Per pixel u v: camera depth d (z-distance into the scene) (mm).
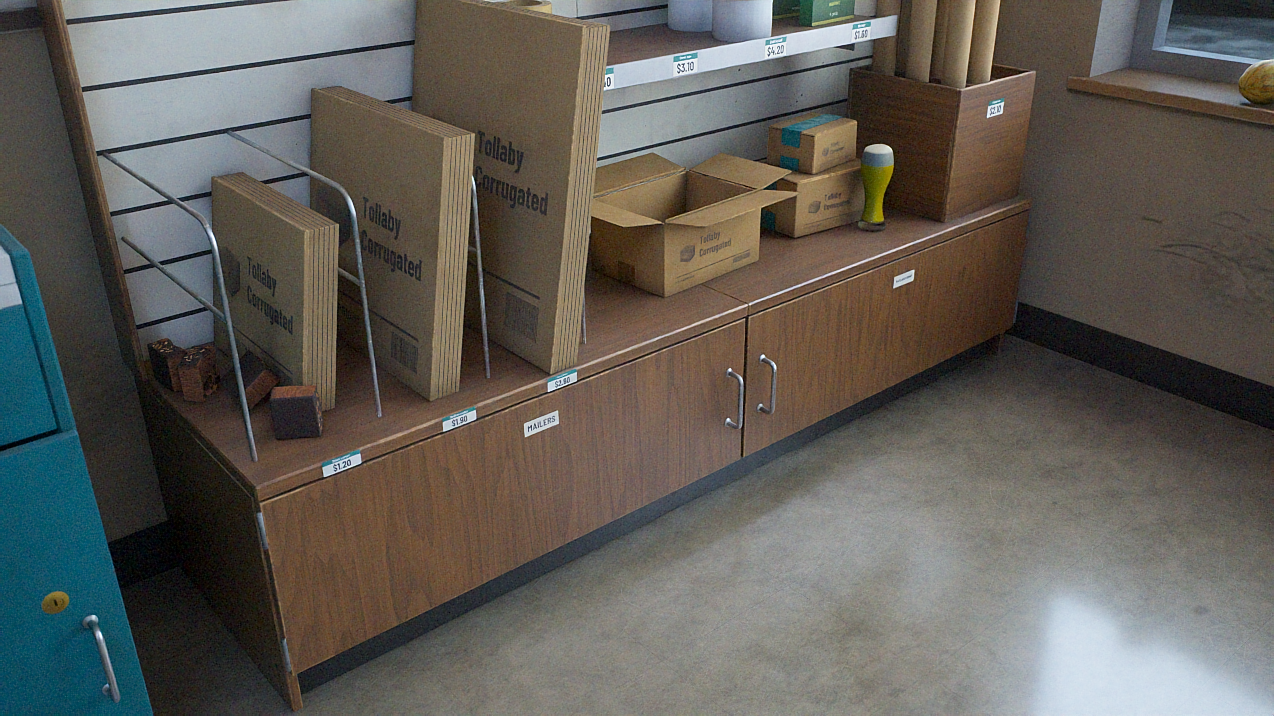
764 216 2459
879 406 2602
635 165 2342
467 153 1642
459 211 1667
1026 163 2782
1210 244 2487
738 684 1781
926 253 2429
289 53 1875
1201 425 2518
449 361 1749
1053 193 2748
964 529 2161
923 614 1933
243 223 1765
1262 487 2286
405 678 1800
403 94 2039
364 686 1784
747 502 2252
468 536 1821
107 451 1920
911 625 1907
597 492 1991
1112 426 2518
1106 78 2576
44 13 1605
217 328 1919
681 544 2124
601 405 1923
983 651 1846
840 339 2325
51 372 1270
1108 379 2726
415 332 1748
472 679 1796
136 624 1927
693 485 2243
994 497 2261
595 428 1932
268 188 1793
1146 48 2648
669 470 2102
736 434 2201
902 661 1826
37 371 1260
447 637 1889
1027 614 1930
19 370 1247
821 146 2375
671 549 2110
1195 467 2358
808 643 1868
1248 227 2412
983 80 2460
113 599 1392
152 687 1786
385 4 1958
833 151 2415
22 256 1209
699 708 1734
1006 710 1724
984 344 2830
